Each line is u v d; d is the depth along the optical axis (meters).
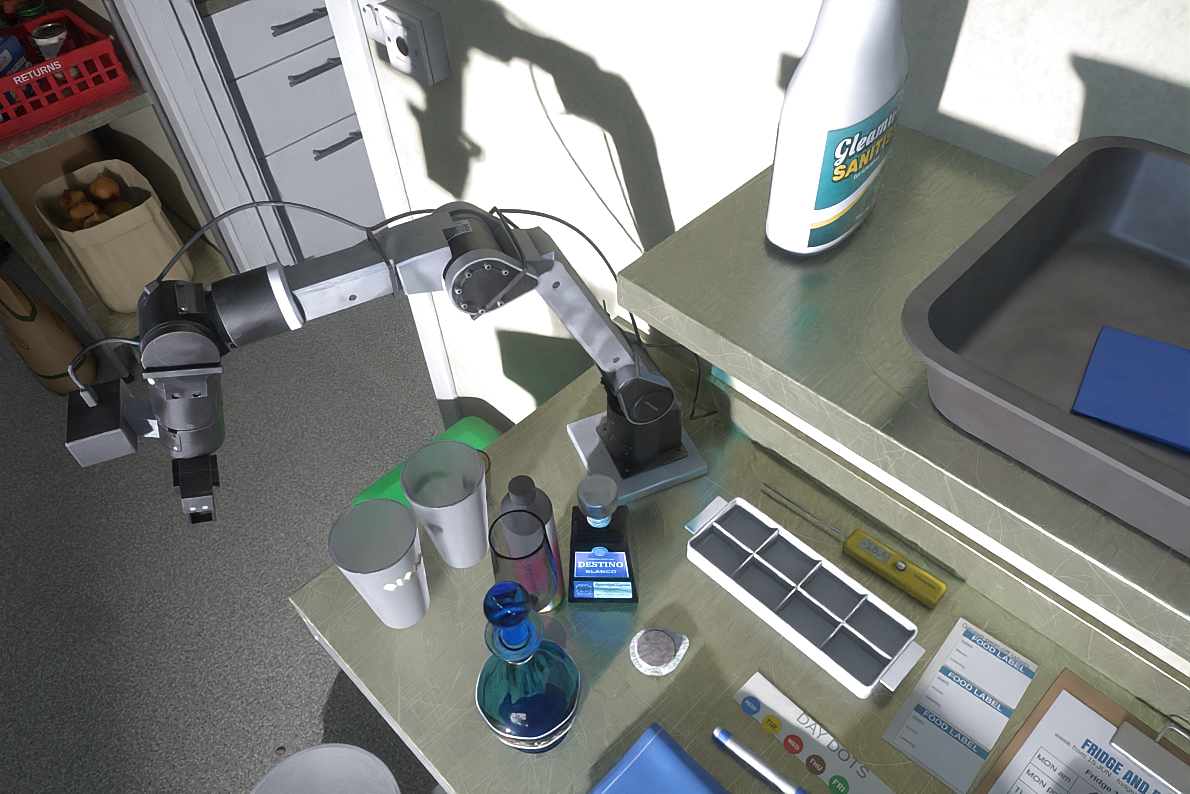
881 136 0.544
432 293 1.603
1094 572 0.426
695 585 0.957
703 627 0.923
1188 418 0.468
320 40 2.326
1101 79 0.566
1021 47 0.591
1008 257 0.515
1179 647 0.414
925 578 0.931
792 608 0.929
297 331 2.591
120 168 2.440
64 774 1.742
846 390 0.504
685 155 0.895
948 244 0.588
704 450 1.083
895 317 0.543
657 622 0.930
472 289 0.736
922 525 0.939
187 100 2.090
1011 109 0.620
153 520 2.151
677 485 1.049
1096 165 0.554
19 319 2.239
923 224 0.603
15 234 2.721
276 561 2.054
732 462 1.069
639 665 0.893
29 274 2.839
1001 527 0.455
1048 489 0.451
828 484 1.022
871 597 0.910
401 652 0.921
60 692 1.859
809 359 0.522
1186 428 0.463
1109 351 0.507
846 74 0.493
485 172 1.210
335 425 2.333
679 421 1.025
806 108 0.507
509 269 0.738
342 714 1.797
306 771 1.533
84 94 2.047
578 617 0.938
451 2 1.039
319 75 2.377
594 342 0.874
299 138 2.433
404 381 2.431
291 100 2.356
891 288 0.561
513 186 1.177
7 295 2.214
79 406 0.733
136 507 2.181
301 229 2.597
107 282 2.337
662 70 0.849
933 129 0.674
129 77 2.160
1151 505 0.408
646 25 0.830
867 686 0.841
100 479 2.247
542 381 1.472
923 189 0.631
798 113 0.511
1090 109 0.581
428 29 1.067
